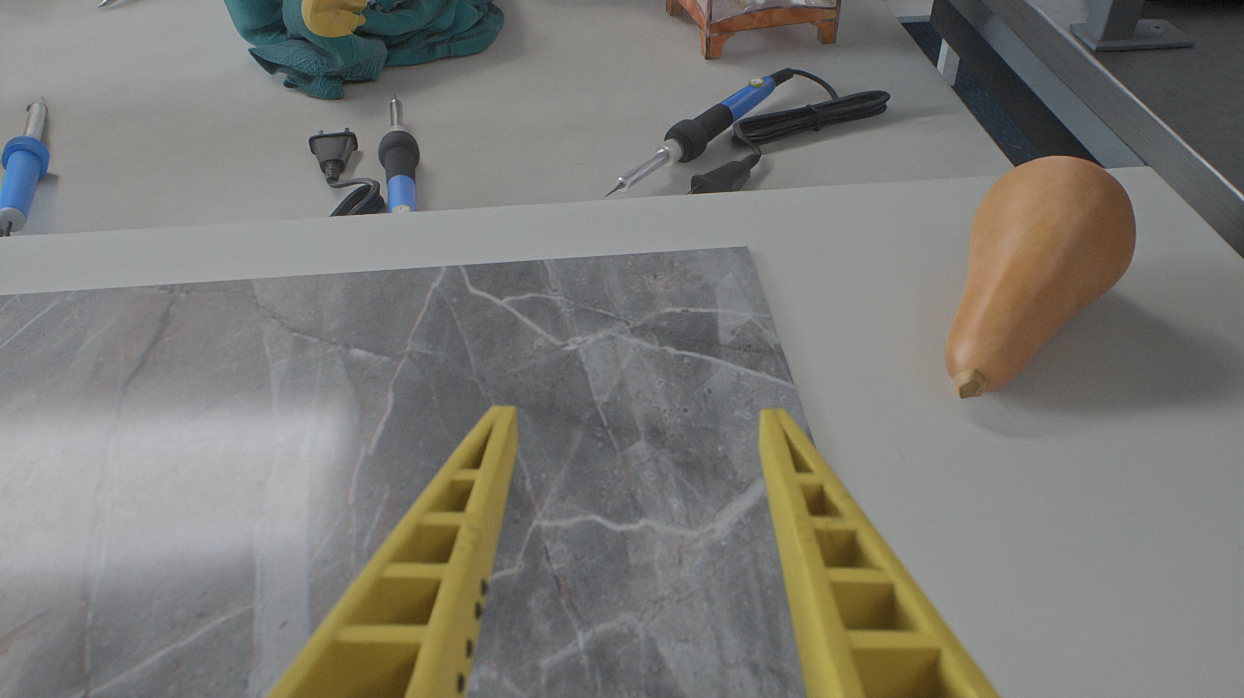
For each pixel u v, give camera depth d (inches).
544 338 17.21
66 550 13.78
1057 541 13.83
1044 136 36.93
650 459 14.98
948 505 14.35
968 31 42.75
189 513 14.27
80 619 12.91
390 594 5.10
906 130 29.64
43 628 12.81
